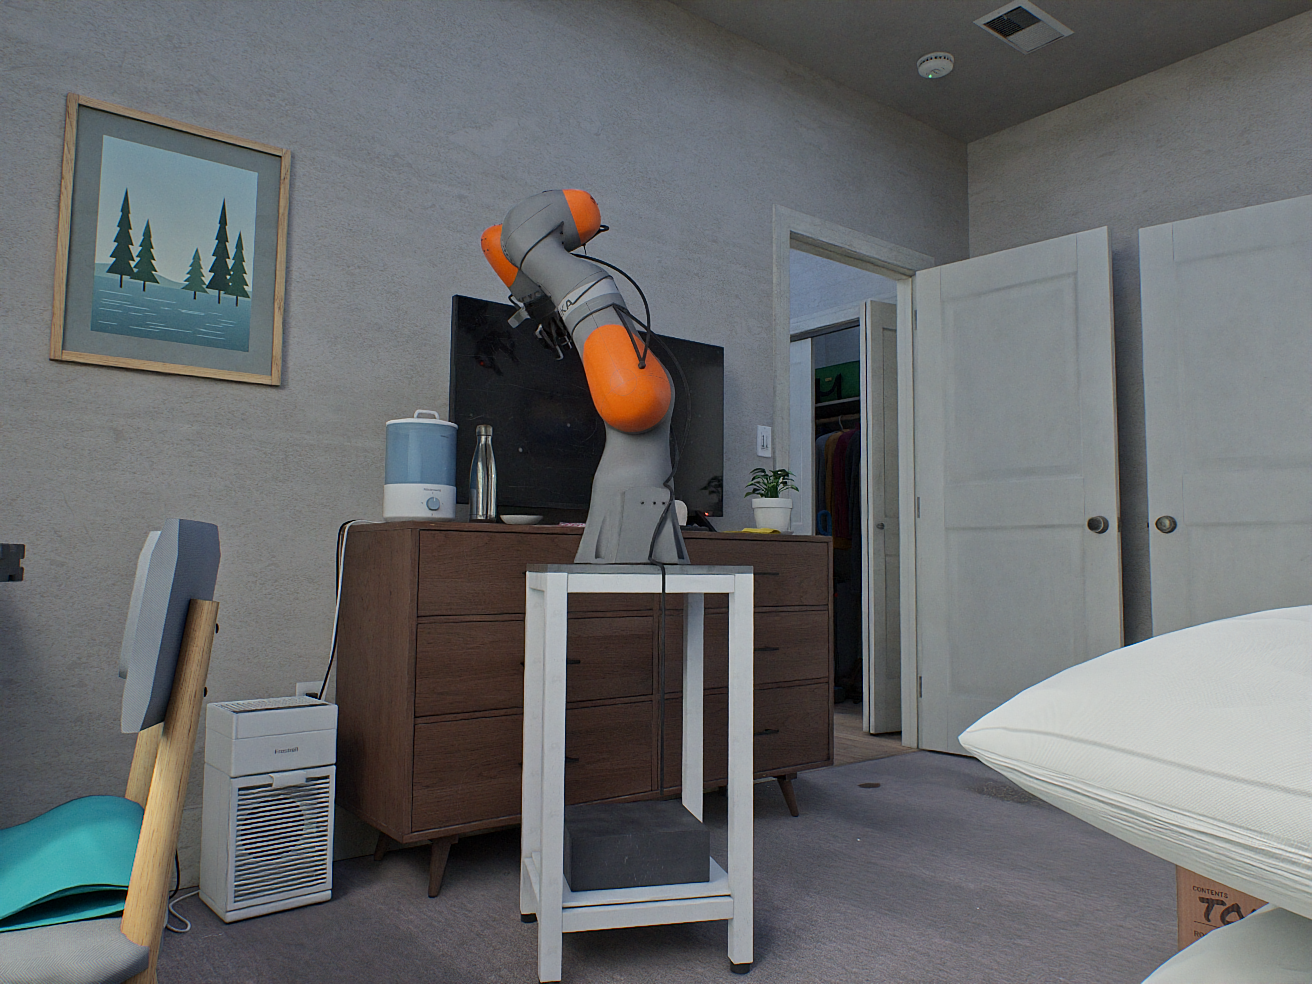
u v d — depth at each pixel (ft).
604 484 6.295
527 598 6.770
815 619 9.560
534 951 6.115
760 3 10.899
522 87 9.588
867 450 14.456
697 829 6.049
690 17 11.077
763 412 11.427
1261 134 11.208
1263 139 11.188
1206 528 10.918
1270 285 10.648
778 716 9.161
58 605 6.864
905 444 13.548
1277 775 1.128
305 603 7.958
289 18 8.161
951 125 13.874
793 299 17.240
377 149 8.591
